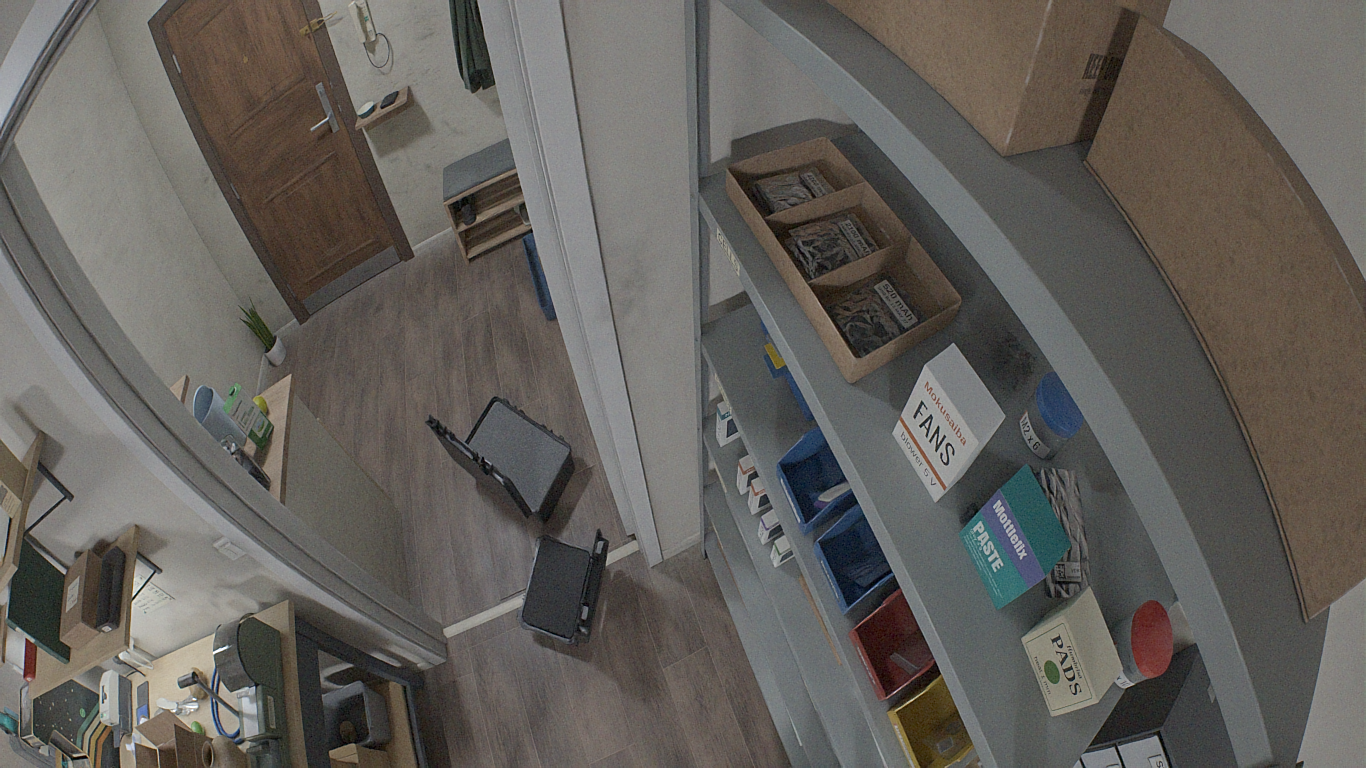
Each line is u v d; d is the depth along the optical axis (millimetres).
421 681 1610
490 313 2572
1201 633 139
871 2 349
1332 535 86
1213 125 157
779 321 609
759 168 735
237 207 1871
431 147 2465
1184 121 181
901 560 459
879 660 676
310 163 2061
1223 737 286
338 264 2555
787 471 838
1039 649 376
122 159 1008
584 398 1269
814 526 771
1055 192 267
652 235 853
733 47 671
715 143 780
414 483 2070
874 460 514
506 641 1742
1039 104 256
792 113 803
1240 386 168
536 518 1990
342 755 1206
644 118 692
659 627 1786
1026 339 594
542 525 1986
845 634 702
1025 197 260
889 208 660
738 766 1528
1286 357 127
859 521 790
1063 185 272
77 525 387
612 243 823
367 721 1270
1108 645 317
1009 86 252
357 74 1940
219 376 1882
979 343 591
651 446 1321
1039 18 208
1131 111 226
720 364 953
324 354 2475
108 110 837
